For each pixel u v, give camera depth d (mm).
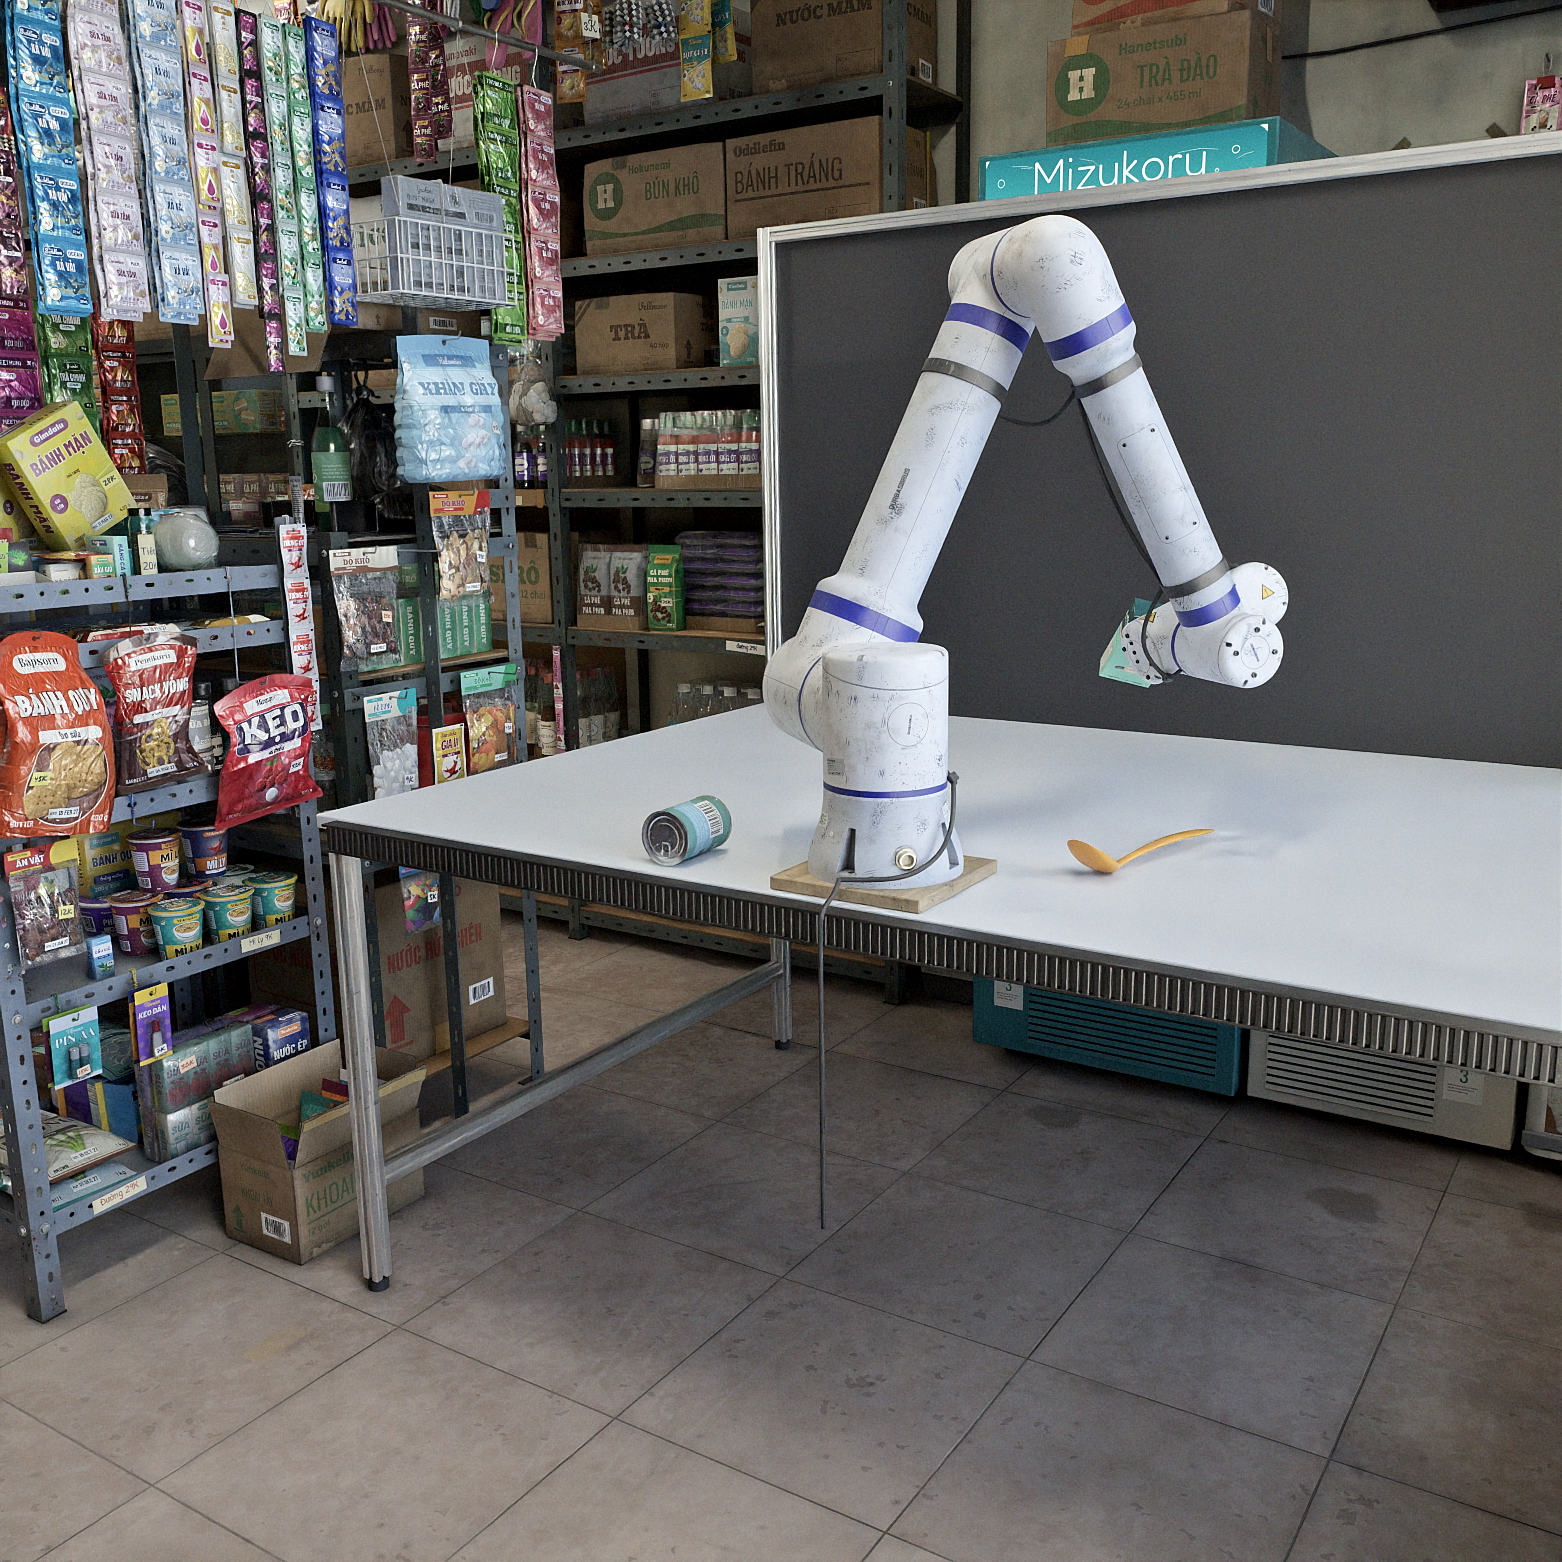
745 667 4324
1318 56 3209
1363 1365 2268
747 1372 2278
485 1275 2565
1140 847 1996
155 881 2725
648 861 2042
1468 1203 2751
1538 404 2449
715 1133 3094
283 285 2438
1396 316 2544
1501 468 2497
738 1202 2803
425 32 3830
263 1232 2645
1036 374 2919
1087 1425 2139
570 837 2182
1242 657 2007
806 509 3269
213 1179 2932
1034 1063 3423
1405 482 2583
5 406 2686
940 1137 3057
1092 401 1926
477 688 3025
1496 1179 2839
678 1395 2225
